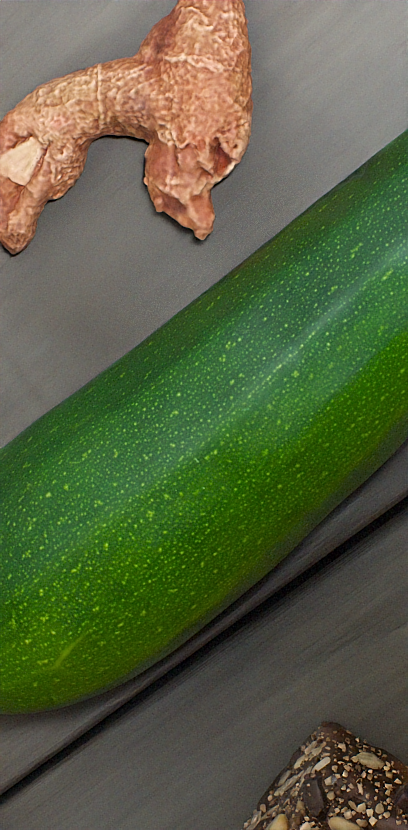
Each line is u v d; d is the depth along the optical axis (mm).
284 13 306
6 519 300
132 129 309
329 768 333
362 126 308
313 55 307
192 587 297
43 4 320
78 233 332
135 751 364
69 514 294
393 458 326
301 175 314
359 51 304
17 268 338
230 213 321
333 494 295
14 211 322
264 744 354
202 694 355
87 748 369
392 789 335
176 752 361
